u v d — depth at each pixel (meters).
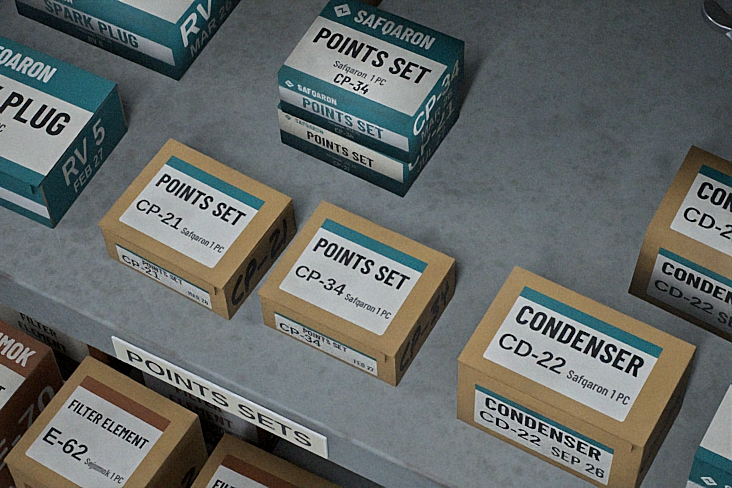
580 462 0.673
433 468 0.688
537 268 0.740
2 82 0.763
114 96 0.763
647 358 0.656
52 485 1.044
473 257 0.744
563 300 0.672
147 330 0.728
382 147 0.740
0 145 0.743
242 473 1.045
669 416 0.672
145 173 0.741
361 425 0.699
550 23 0.818
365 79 0.733
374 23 0.750
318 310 0.699
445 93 0.747
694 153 0.710
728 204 0.696
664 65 0.801
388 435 0.697
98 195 0.769
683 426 0.695
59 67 0.767
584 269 0.739
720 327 0.712
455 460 0.689
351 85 0.731
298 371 0.715
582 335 0.662
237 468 1.047
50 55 0.816
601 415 0.643
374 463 0.701
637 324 0.664
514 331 0.664
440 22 0.820
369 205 0.761
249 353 0.720
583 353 0.658
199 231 0.723
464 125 0.785
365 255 0.714
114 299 0.737
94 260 0.749
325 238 0.719
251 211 0.728
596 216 0.754
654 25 0.815
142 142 0.785
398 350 0.689
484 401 0.676
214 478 1.044
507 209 0.758
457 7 0.825
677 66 0.801
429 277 0.707
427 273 0.708
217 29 0.821
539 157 0.773
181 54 0.797
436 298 0.709
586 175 0.767
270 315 0.718
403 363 0.704
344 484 1.159
